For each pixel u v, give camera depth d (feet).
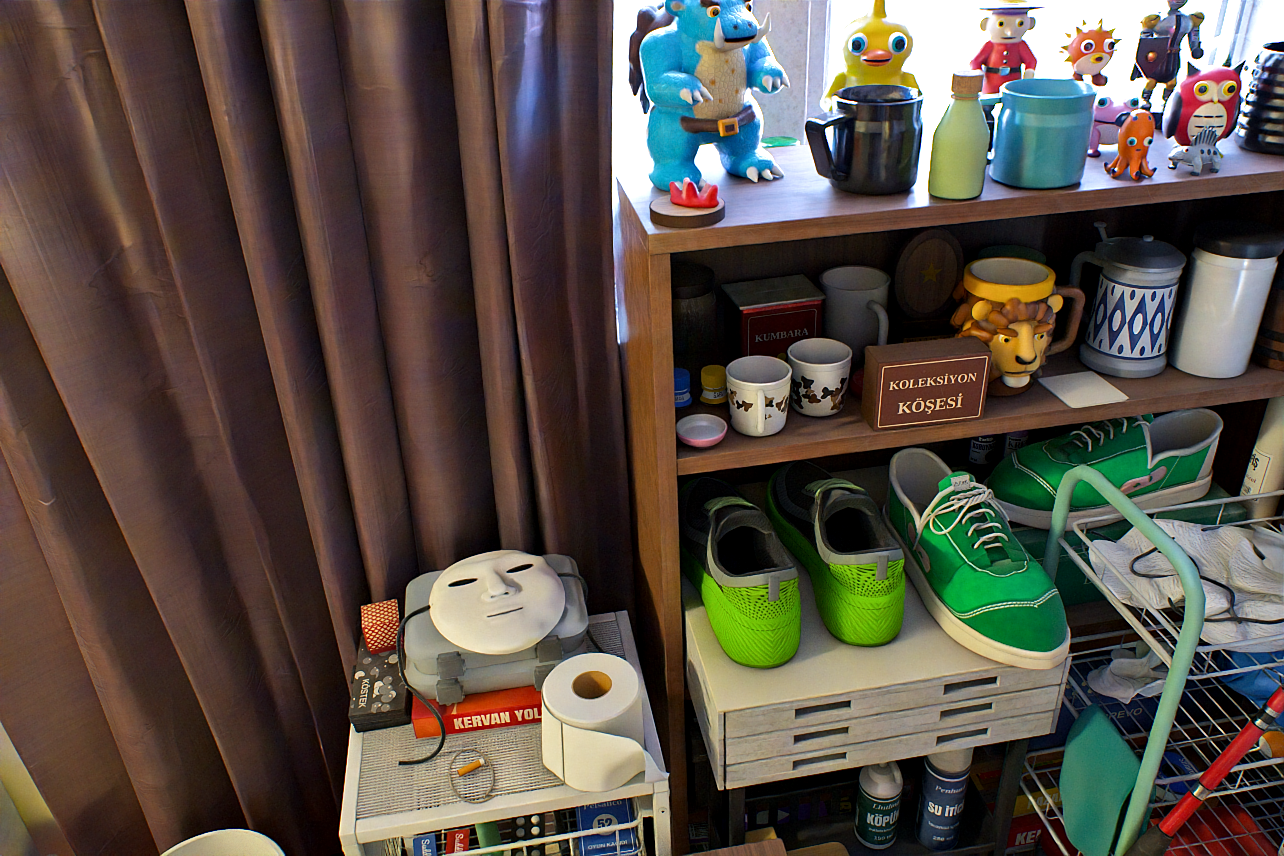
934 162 3.011
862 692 3.269
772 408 3.329
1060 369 3.730
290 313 3.344
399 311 3.434
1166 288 3.487
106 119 3.211
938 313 3.965
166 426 3.710
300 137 3.024
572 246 3.686
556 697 3.296
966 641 3.376
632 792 3.383
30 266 3.160
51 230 3.172
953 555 3.431
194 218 3.273
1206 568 3.518
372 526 3.748
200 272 3.344
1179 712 4.434
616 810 3.875
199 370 3.696
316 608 4.233
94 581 3.795
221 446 3.873
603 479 4.206
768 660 3.314
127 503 3.608
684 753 3.983
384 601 3.891
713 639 3.494
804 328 3.736
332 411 3.695
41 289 3.202
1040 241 4.015
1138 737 4.439
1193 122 3.264
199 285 3.352
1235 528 3.630
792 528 3.849
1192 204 4.051
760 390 3.278
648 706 3.676
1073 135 2.975
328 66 3.054
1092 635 3.955
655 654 4.044
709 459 3.320
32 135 3.062
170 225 3.200
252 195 3.087
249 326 3.575
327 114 3.087
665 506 3.376
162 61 3.037
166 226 3.189
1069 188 3.077
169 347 3.633
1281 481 3.954
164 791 4.313
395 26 3.005
